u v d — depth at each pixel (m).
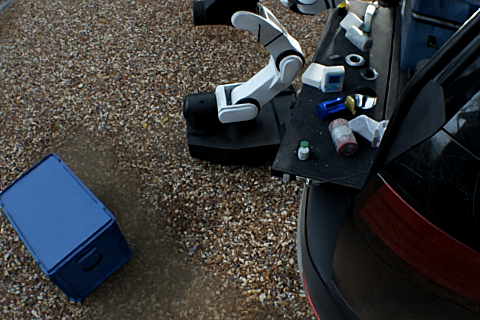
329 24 1.688
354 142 1.176
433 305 0.678
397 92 1.423
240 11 1.727
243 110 2.130
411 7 1.293
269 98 2.154
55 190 1.838
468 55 0.649
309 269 1.127
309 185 1.172
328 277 1.065
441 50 0.680
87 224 1.711
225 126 2.259
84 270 1.720
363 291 0.840
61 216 1.742
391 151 0.889
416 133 0.769
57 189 1.842
